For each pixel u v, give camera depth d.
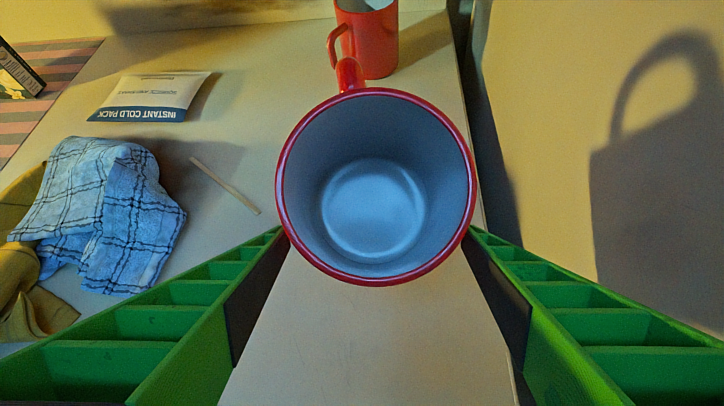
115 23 0.627
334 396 0.278
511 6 0.361
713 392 0.072
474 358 0.283
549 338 0.081
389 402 0.272
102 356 0.075
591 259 0.219
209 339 0.085
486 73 0.467
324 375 0.287
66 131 0.501
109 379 0.077
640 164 0.173
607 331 0.086
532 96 0.309
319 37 0.572
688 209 0.145
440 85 0.475
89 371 0.076
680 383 0.072
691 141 0.143
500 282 0.109
